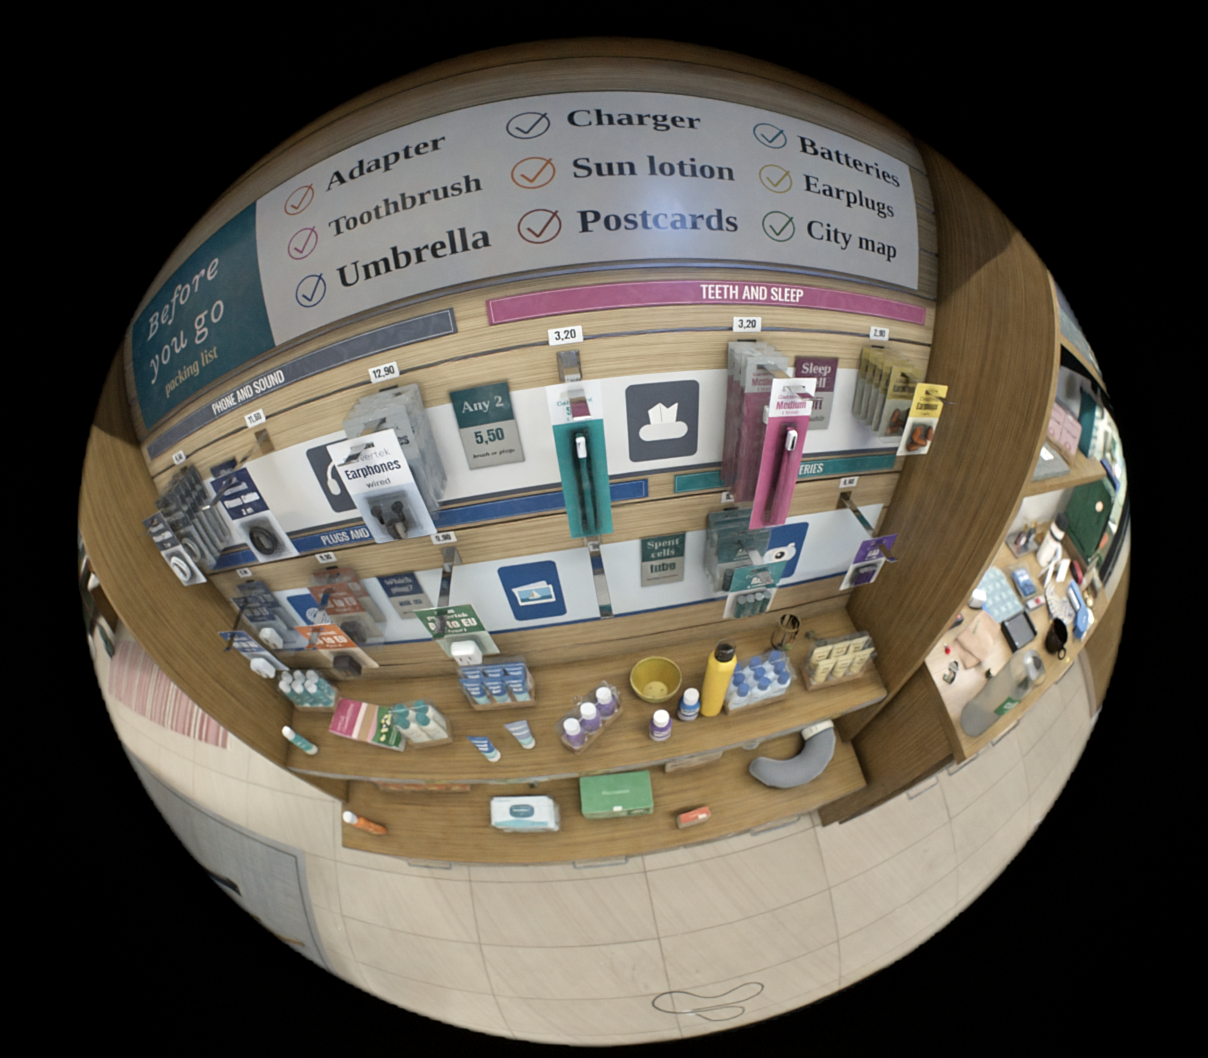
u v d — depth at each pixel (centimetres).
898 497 76.1
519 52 16.6
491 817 99.3
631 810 92.9
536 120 28.8
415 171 31.1
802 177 35.3
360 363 48.3
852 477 73.2
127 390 32.0
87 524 22.5
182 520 47.8
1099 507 59.3
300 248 33.7
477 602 82.5
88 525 23.0
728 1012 56.9
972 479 53.1
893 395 52.5
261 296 36.2
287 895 88.1
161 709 149.7
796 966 72.4
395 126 24.6
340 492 61.2
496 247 41.1
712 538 75.0
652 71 22.7
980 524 52.7
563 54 18.6
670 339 53.1
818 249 43.5
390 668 95.4
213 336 36.7
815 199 37.8
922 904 73.1
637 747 83.9
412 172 31.1
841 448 68.4
